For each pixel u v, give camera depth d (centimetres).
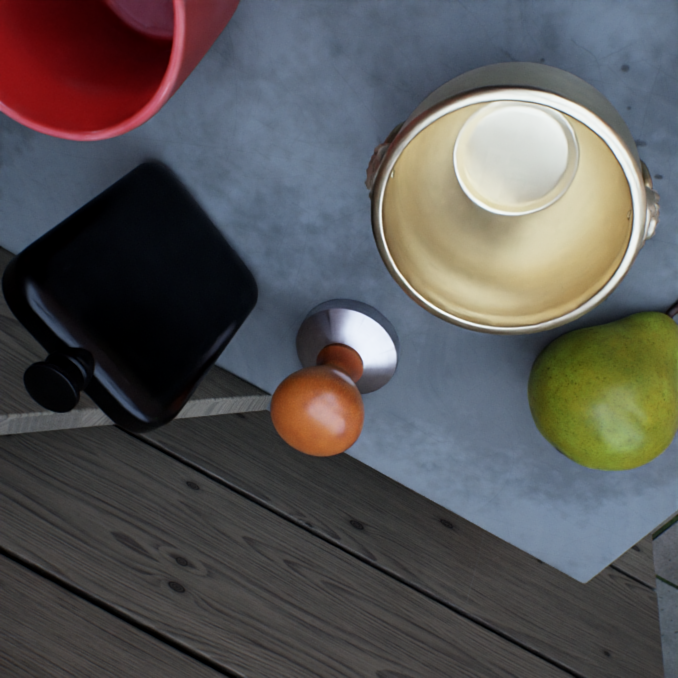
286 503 53.7
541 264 32.5
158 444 52.9
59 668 39.6
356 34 32.2
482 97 24.7
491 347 38.9
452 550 57.0
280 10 32.5
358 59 32.7
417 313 39.1
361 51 32.5
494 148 32.5
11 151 40.9
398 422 43.6
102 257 31.6
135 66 31.9
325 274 39.4
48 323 28.8
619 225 29.3
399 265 29.4
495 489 44.3
